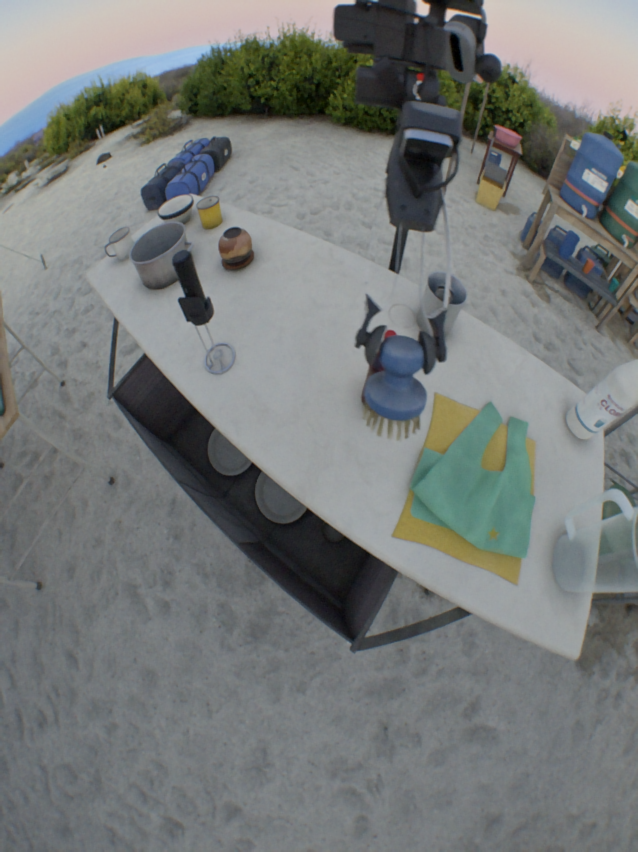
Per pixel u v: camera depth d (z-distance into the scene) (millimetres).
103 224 2564
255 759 528
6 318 1777
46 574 787
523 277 1995
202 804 383
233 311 680
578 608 293
